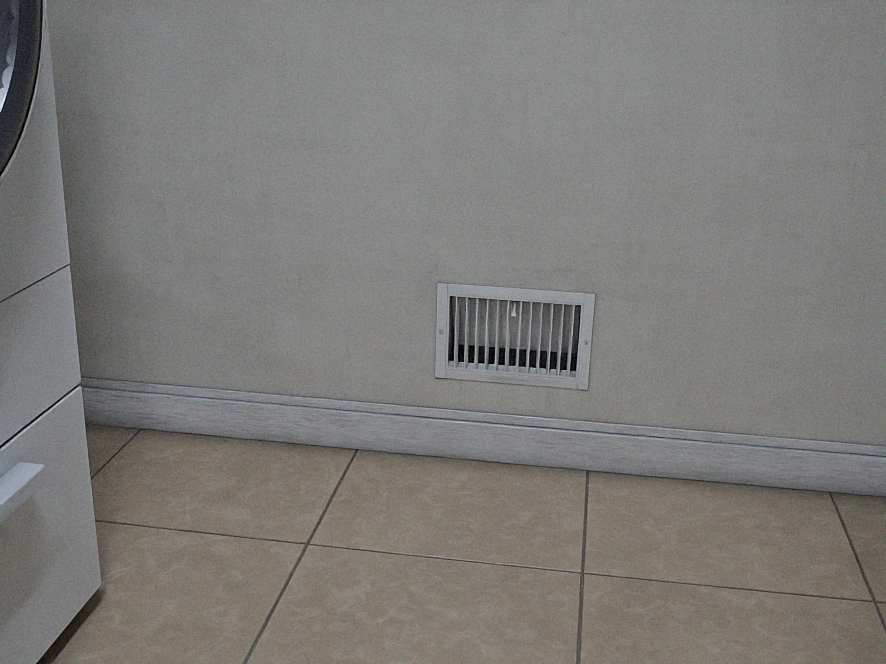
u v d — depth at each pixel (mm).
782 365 1894
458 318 1962
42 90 1268
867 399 1891
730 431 1951
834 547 1760
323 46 1829
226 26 1843
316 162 1901
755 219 1815
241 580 1622
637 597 1607
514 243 1895
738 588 1640
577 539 1766
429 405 2027
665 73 1757
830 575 1677
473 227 1896
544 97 1801
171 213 1976
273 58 1849
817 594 1625
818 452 1927
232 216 1960
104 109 1928
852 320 1847
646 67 1759
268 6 1820
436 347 1980
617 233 1860
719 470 1967
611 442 1981
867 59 1701
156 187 1964
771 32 1710
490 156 1849
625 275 1883
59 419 1375
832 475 1936
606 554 1723
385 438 2051
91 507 1486
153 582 1608
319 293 1985
